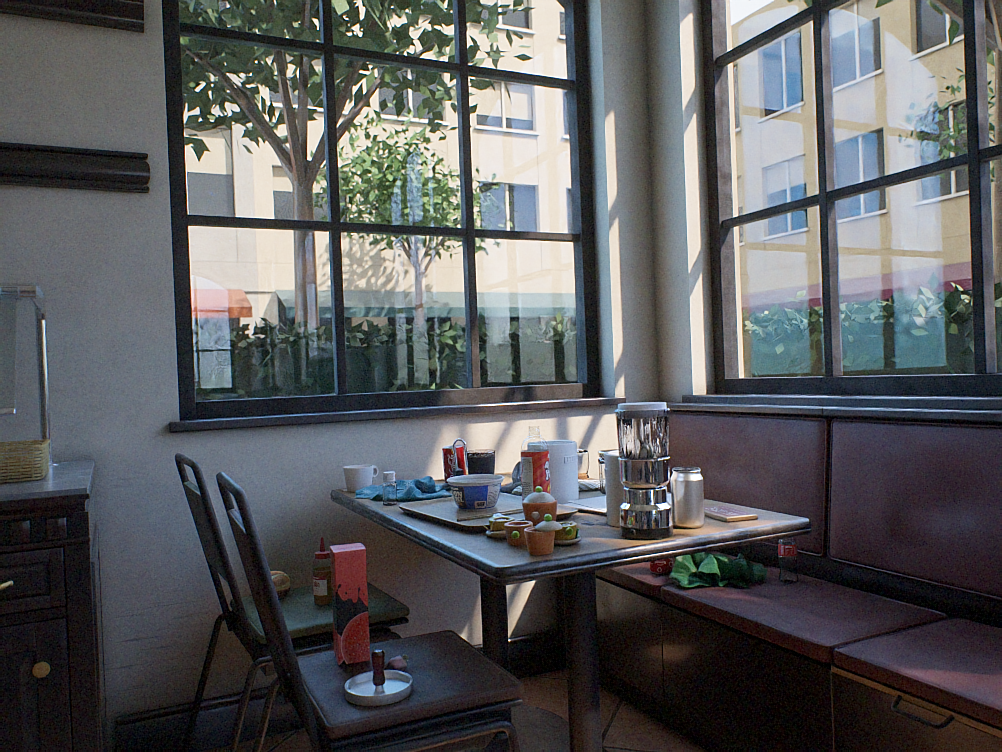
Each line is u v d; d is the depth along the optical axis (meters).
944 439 1.940
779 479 2.408
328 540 2.503
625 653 2.469
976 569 1.855
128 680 2.252
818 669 1.786
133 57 2.270
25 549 1.570
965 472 1.893
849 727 1.716
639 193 3.034
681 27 2.877
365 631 1.657
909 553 2.017
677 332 2.952
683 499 1.647
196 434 2.336
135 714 2.250
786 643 1.853
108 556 2.232
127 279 2.259
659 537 1.556
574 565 1.444
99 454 2.224
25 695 1.573
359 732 1.387
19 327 2.143
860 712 1.689
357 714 1.411
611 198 2.978
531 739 2.256
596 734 1.842
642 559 1.510
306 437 2.476
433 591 2.655
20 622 1.569
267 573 1.345
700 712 2.158
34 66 2.163
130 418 2.259
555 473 1.999
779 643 1.873
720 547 1.593
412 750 1.391
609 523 1.720
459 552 1.539
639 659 2.404
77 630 1.611
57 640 1.595
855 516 2.163
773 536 1.655
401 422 2.611
